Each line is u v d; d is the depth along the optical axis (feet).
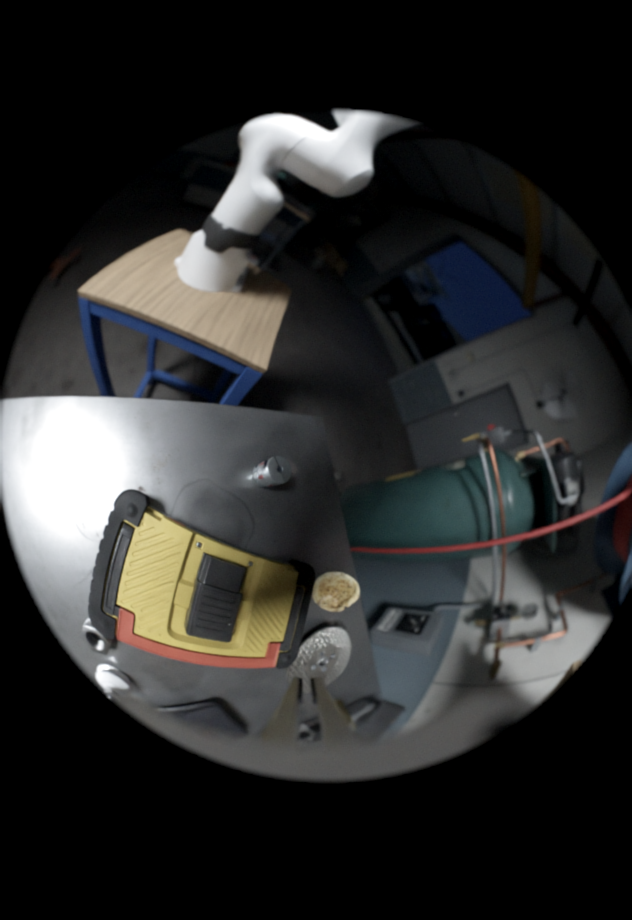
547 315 4.081
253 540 0.624
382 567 3.685
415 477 2.852
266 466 0.626
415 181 4.533
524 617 0.703
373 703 0.484
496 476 1.518
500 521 1.596
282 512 0.751
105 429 0.328
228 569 0.432
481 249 5.564
